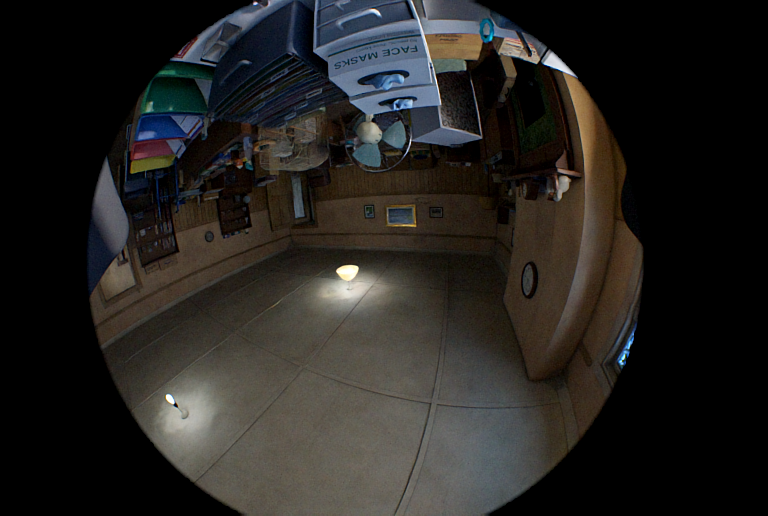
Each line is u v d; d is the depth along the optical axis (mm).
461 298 2491
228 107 368
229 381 1324
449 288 2785
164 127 514
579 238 681
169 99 342
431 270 3522
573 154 592
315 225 5627
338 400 1258
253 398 1200
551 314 972
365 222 5014
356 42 220
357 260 4416
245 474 548
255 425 958
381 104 431
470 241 4130
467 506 331
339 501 495
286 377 1469
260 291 3200
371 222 4951
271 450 788
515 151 1506
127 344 1258
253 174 4410
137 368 988
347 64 247
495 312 2052
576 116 416
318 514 389
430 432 914
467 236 4115
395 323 2168
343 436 958
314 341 1956
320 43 238
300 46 239
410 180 4216
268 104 440
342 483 620
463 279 3028
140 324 1829
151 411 625
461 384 1250
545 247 1160
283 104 461
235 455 665
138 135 367
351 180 4759
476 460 623
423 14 233
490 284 2735
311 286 3290
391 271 3649
